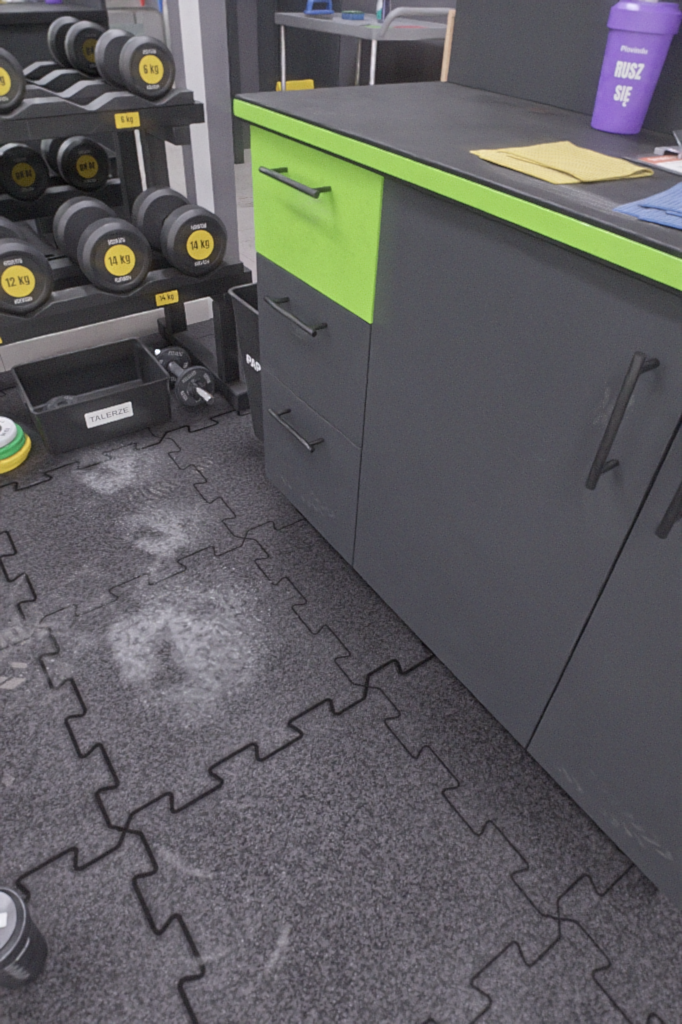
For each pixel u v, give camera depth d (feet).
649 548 2.389
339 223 3.252
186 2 5.968
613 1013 2.868
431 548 3.632
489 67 3.878
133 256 5.125
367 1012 2.847
